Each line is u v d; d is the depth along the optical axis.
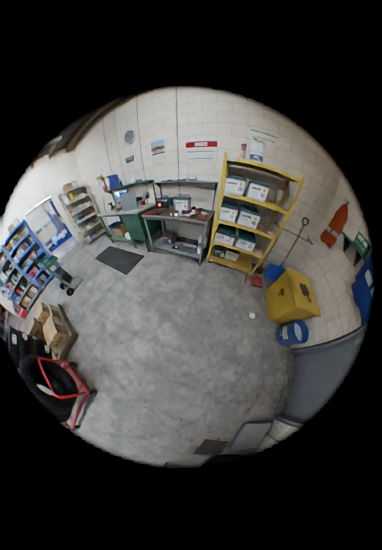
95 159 1.095
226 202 1.185
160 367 0.880
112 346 0.981
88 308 1.284
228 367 0.851
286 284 0.953
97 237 2.927
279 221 1.083
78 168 1.251
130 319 1.227
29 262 0.936
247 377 0.744
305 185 0.508
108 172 1.392
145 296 1.454
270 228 1.160
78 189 1.681
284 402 0.382
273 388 0.574
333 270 0.492
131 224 1.672
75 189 1.580
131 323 1.193
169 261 1.922
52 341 0.596
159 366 0.886
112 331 1.104
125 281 1.636
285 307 0.859
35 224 2.816
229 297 1.418
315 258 0.819
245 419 0.402
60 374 0.387
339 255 0.397
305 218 0.788
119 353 0.939
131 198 1.371
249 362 0.851
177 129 0.610
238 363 0.865
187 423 0.462
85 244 2.706
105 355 0.896
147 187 1.542
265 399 0.512
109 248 2.330
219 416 0.493
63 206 1.461
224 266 1.821
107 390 0.623
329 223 0.485
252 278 1.627
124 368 0.834
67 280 1.324
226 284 1.566
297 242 1.104
